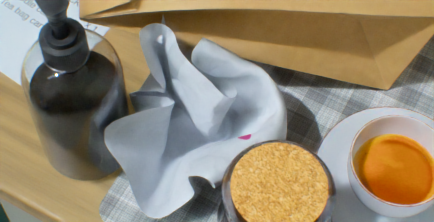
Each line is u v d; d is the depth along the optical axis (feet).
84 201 2.154
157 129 2.090
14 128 2.253
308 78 2.320
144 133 2.075
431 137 2.096
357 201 2.125
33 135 2.243
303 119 2.260
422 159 2.121
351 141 2.198
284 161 1.875
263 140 1.977
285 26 2.147
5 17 2.420
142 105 2.058
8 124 2.258
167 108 2.007
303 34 2.164
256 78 2.080
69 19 1.811
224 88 2.038
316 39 2.176
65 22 1.757
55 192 2.165
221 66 2.064
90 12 1.954
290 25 2.150
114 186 2.166
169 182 2.158
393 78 2.257
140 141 2.079
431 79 2.319
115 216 2.127
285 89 2.303
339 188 2.139
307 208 1.822
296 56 2.180
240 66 2.061
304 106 2.278
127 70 2.339
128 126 2.008
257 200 1.831
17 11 2.430
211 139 2.154
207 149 2.007
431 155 2.120
